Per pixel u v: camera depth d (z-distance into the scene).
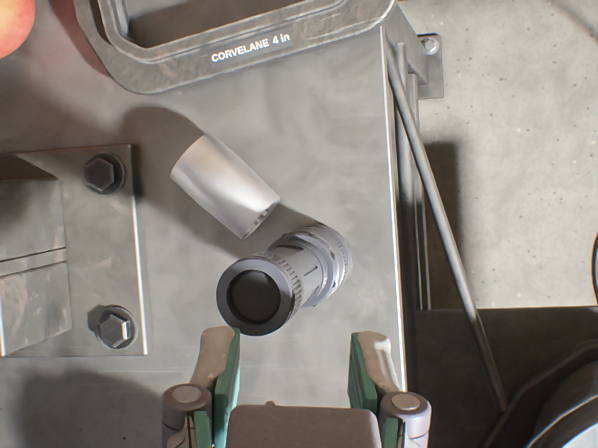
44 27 0.444
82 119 0.442
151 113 0.433
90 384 0.452
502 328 0.800
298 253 0.345
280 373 0.426
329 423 0.175
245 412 0.178
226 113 0.423
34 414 0.461
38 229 0.412
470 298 0.644
